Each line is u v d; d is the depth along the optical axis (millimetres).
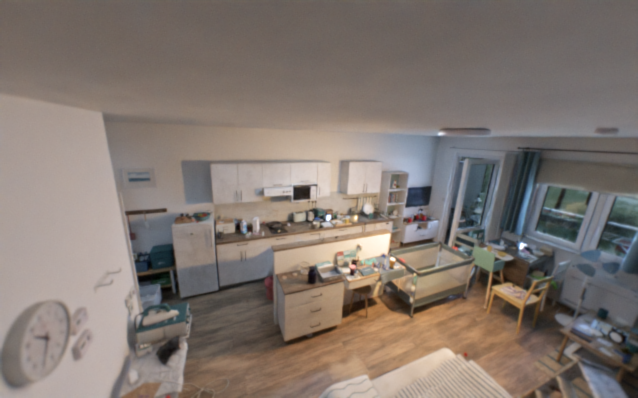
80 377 1199
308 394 2314
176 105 1067
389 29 266
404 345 2902
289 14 240
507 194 4270
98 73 515
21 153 937
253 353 2731
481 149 4656
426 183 5826
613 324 2774
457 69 404
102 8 240
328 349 2814
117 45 343
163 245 3723
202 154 3722
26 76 568
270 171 3884
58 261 1101
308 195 4204
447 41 292
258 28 274
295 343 2881
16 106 929
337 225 4360
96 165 1500
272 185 3957
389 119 1439
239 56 373
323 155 4546
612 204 3230
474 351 2850
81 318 1185
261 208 4317
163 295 3654
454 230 4516
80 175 1321
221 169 3580
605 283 3182
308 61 387
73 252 1213
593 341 2522
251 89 639
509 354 2825
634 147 3004
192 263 3479
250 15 245
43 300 996
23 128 955
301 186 4141
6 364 801
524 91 556
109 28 287
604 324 2766
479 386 1888
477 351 2852
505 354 2823
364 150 4881
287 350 2783
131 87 666
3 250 832
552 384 2079
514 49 311
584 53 316
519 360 2751
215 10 237
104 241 1533
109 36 311
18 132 930
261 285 3975
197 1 222
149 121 2765
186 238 3359
